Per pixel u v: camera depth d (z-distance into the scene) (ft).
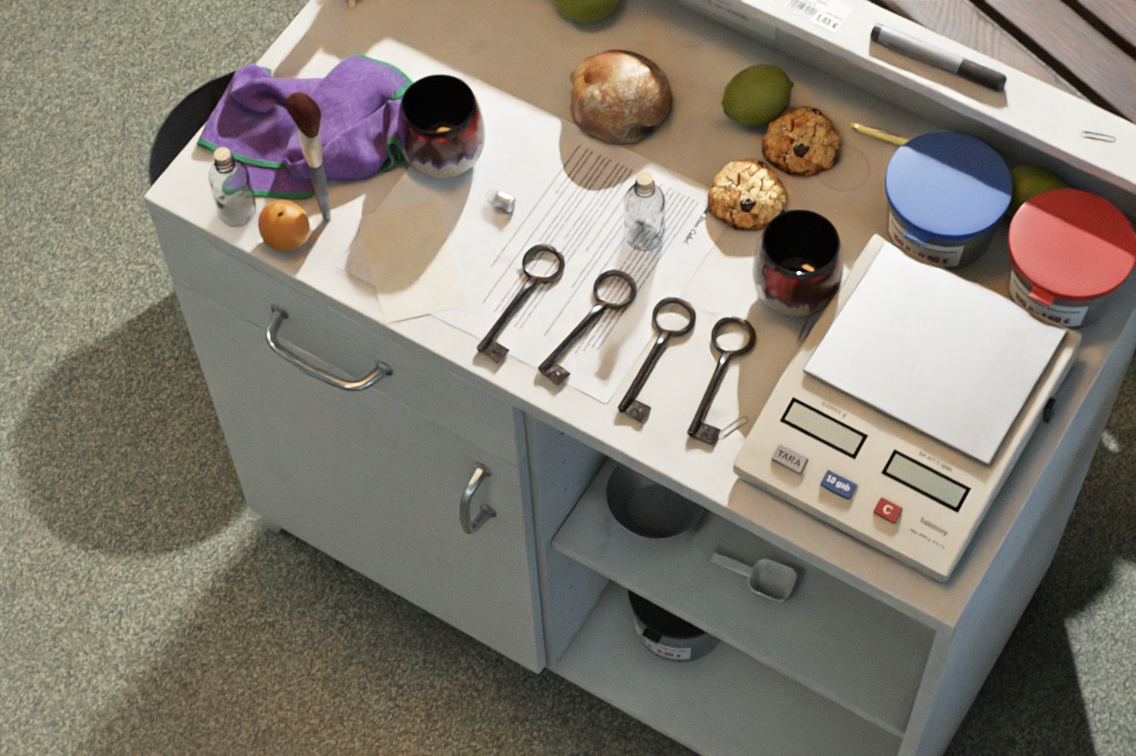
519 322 6.986
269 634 9.316
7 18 10.978
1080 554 9.428
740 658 8.917
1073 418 6.787
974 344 6.691
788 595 7.740
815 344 6.733
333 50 7.534
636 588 7.862
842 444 6.595
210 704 9.165
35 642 9.314
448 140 7.015
